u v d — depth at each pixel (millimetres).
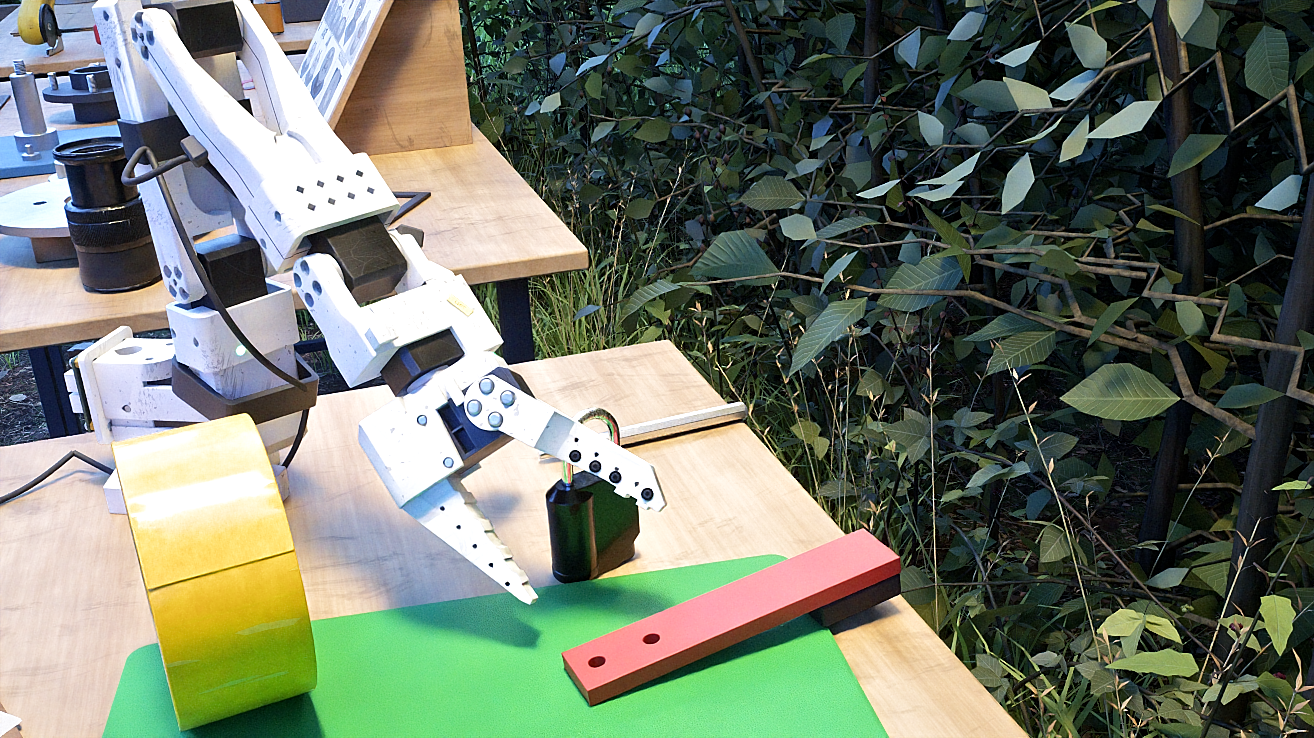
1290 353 985
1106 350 1483
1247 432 1095
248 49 581
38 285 1021
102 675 536
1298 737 1027
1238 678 1050
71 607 585
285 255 532
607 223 3439
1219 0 1303
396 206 556
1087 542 1553
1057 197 2187
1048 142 1672
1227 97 991
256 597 448
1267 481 1093
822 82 1903
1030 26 1467
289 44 2201
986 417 1452
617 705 495
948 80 1518
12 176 1361
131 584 601
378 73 1354
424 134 1392
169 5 553
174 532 442
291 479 692
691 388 778
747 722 483
